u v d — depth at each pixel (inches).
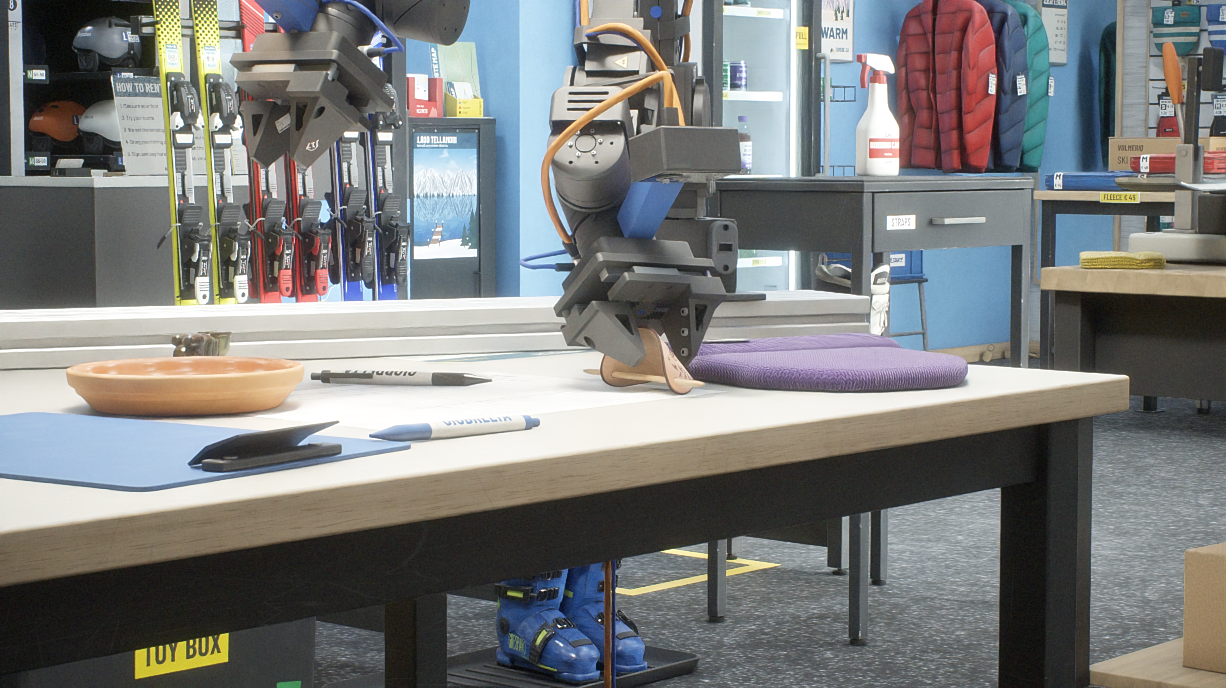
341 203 281.52
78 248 287.09
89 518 46.44
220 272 268.28
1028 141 391.64
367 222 280.07
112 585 48.71
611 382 71.36
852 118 389.01
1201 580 129.36
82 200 286.04
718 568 187.31
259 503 49.52
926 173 405.25
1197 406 335.82
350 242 280.83
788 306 87.63
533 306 83.76
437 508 53.31
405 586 54.76
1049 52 421.20
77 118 370.73
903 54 392.02
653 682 166.74
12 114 341.46
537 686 164.40
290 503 50.14
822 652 176.70
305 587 52.54
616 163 69.80
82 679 130.49
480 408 65.63
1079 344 127.16
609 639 93.54
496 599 184.37
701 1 323.30
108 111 362.24
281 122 69.18
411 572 54.88
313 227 276.10
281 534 50.00
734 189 183.81
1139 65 410.98
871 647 178.48
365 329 81.68
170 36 265.34
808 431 63.23
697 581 205.54
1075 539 75.61
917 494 69.73
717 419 63.10
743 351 74.89
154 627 49.55
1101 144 415.58
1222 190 131.08
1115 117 413.56
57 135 369.93
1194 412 337.82
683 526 61.97
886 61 199.06
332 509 51.01
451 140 327.63
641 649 167.83
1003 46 383.63
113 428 59.98
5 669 46.92
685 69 85.01
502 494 54.81
